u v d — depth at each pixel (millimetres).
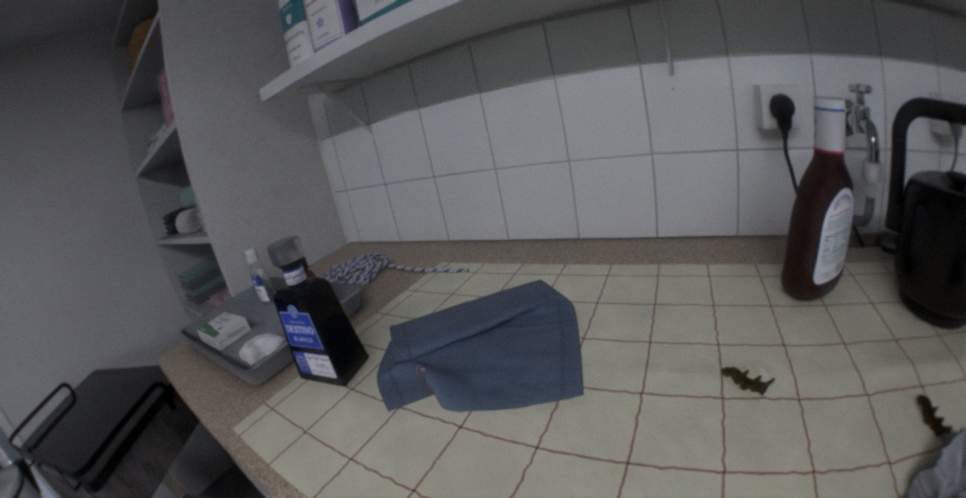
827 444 161
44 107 637
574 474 235
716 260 474
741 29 399
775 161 446
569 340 396
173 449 529
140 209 1053
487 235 778
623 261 551
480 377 368
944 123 205
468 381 365
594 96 564
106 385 585
